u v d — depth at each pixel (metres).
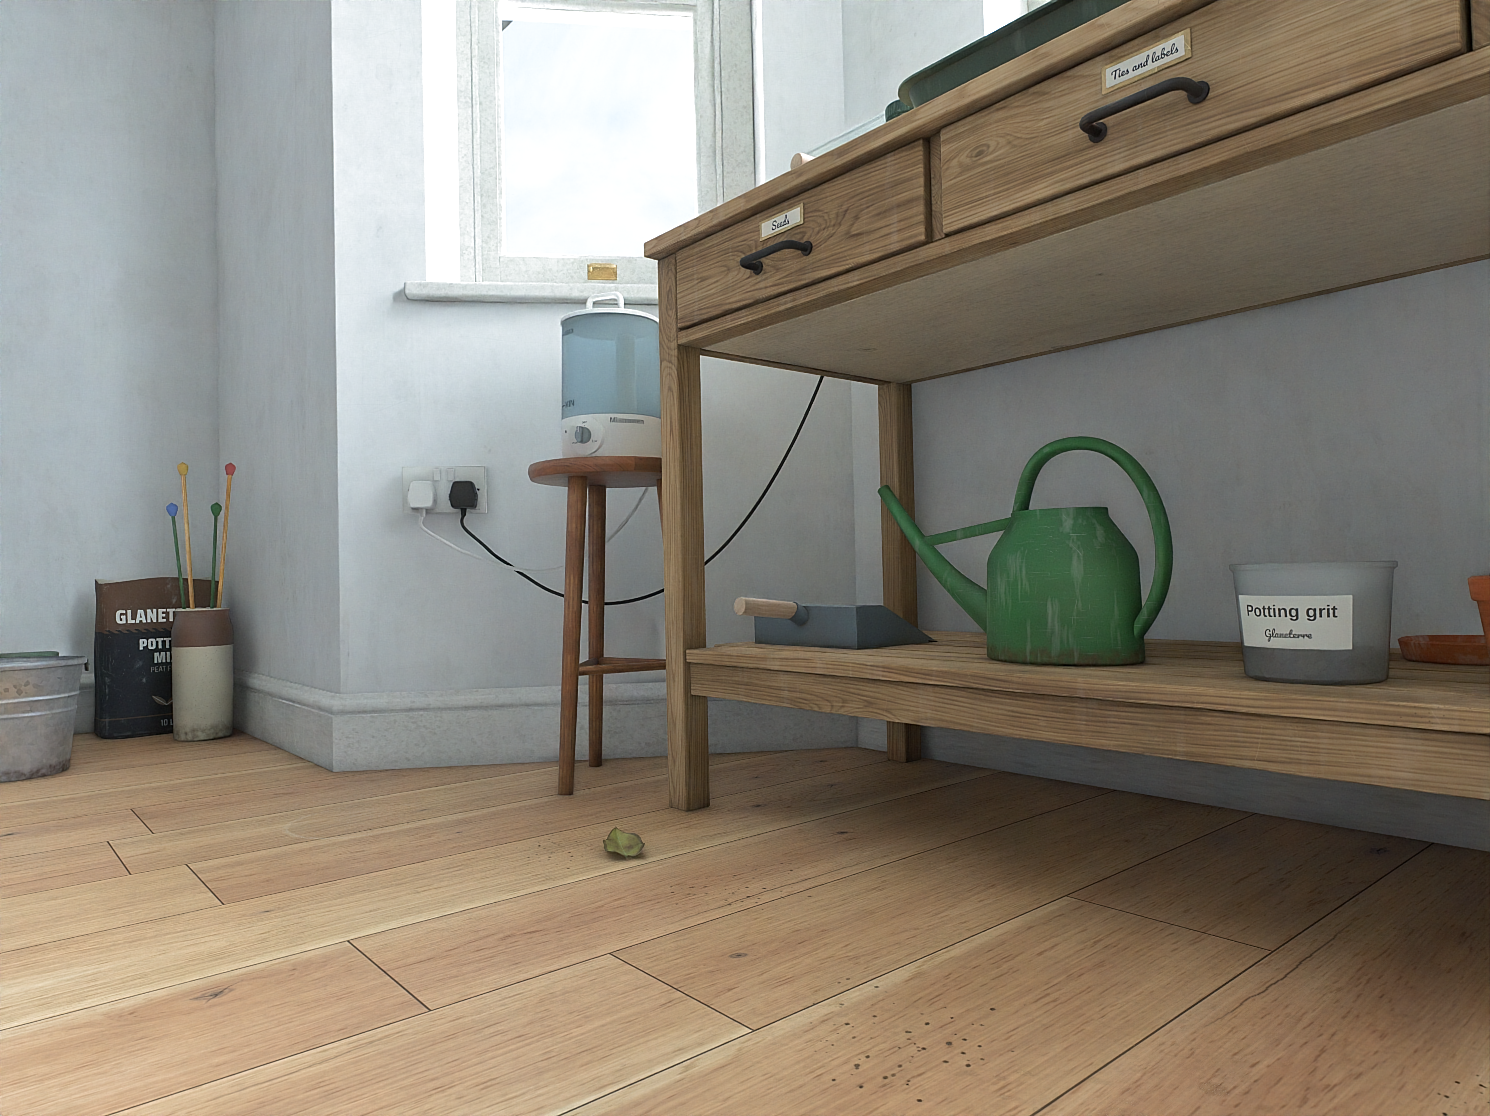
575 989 0.774
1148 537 1.400
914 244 1.024
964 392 1.650
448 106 1.883
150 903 1.011
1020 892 0.981
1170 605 1.376
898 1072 0.634
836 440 1.848
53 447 2.225
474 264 1.893
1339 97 0.723
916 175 1.019
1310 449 1.235
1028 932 0.873
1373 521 1.182
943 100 0.971
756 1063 0.650
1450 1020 0.689
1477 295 1.102
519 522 1.764
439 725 1.719
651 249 1.368
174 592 2.205
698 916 0.933
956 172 0.979
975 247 0.981
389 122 1.752
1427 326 1.138
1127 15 0.821
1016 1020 0.703
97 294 2.290
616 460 1.457
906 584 1.672
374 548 1.729
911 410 1.696
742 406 1.825
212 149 2.461
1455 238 0.988
